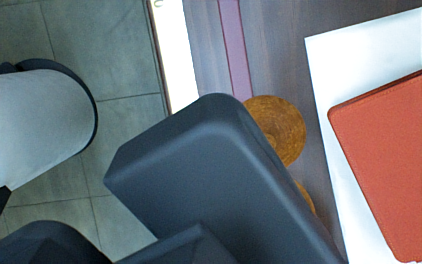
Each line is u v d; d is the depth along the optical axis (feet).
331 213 0.964
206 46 0.921
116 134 4.309
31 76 3.732
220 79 0.933
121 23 4.020
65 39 4.155
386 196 0.879
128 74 4.130
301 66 0.897
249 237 0.177
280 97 0.920
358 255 0.975
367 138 0.857
